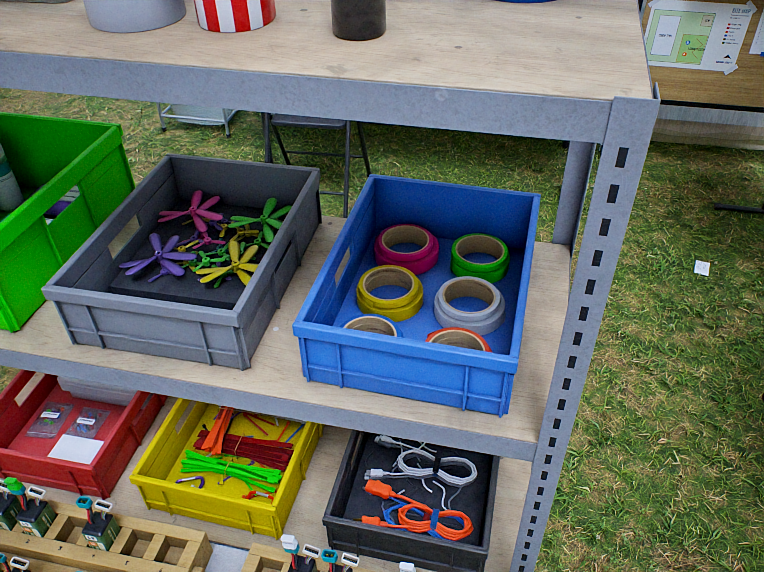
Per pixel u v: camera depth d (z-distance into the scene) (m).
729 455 2.107
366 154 3.236
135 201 1.139
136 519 1.086
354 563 0.941
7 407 1.445
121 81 0.663
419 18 0.723
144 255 1.145
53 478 1.355
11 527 1.077
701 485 2.027
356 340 0.870
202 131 3.844
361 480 1.360
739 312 2.610
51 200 1.074
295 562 0.968
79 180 1.135
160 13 0.704
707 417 2.223
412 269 1.123
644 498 1.996
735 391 2.306
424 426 0.907
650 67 3.125
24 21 0.736
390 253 1.122
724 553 1.861
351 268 1.102
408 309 1.037
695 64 3.070
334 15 0.669
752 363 2.404
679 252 2.908
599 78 0.596
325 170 3.451
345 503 1.325
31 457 1.304
